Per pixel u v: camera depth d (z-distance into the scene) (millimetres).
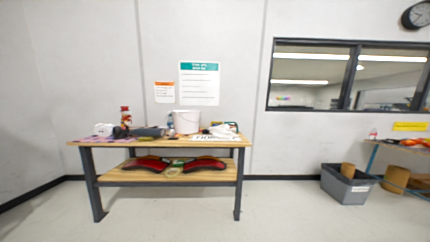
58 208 941
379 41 1109
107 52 1048
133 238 742
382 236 779
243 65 1100
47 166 1132
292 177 1345
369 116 1230
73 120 1157
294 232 794
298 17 1035
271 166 1313
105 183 797
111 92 1115
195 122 928
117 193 1107
